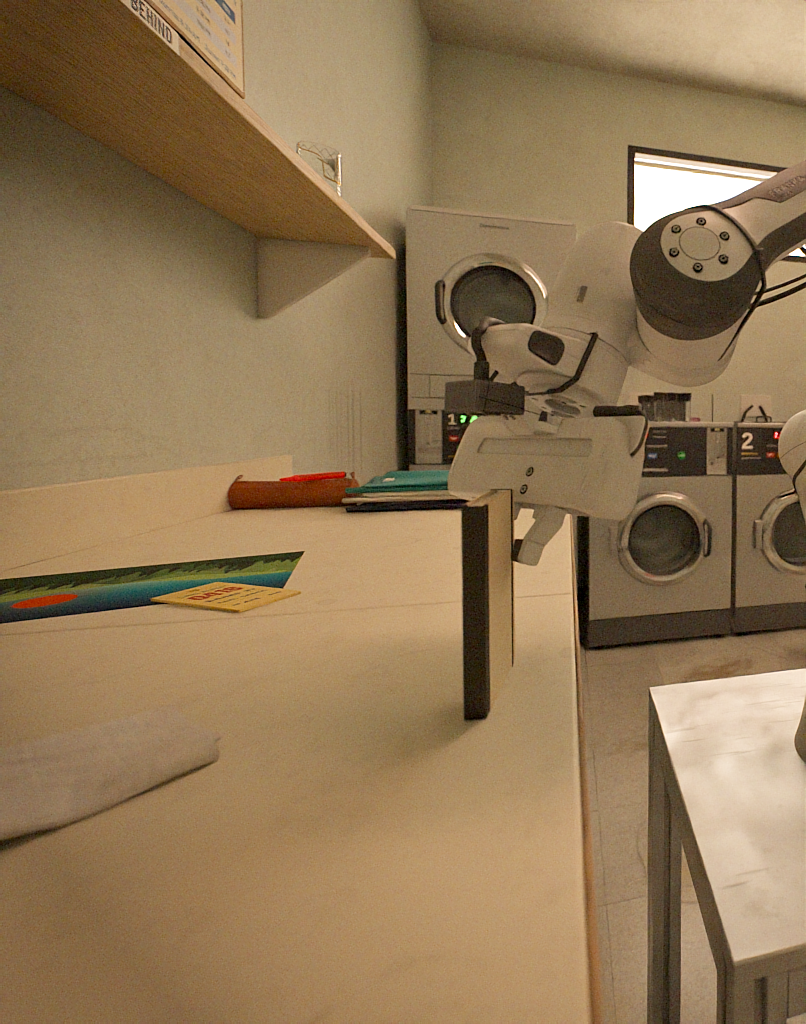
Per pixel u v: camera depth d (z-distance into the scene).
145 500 0.905
